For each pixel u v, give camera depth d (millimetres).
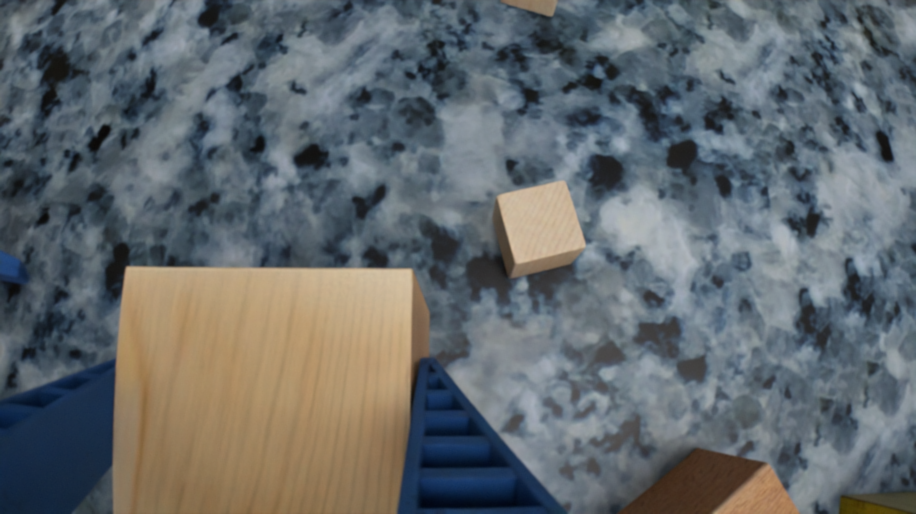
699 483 155
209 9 228
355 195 206
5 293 194
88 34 227
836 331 194
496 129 213
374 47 222
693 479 161
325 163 209
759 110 217
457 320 195
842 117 218
